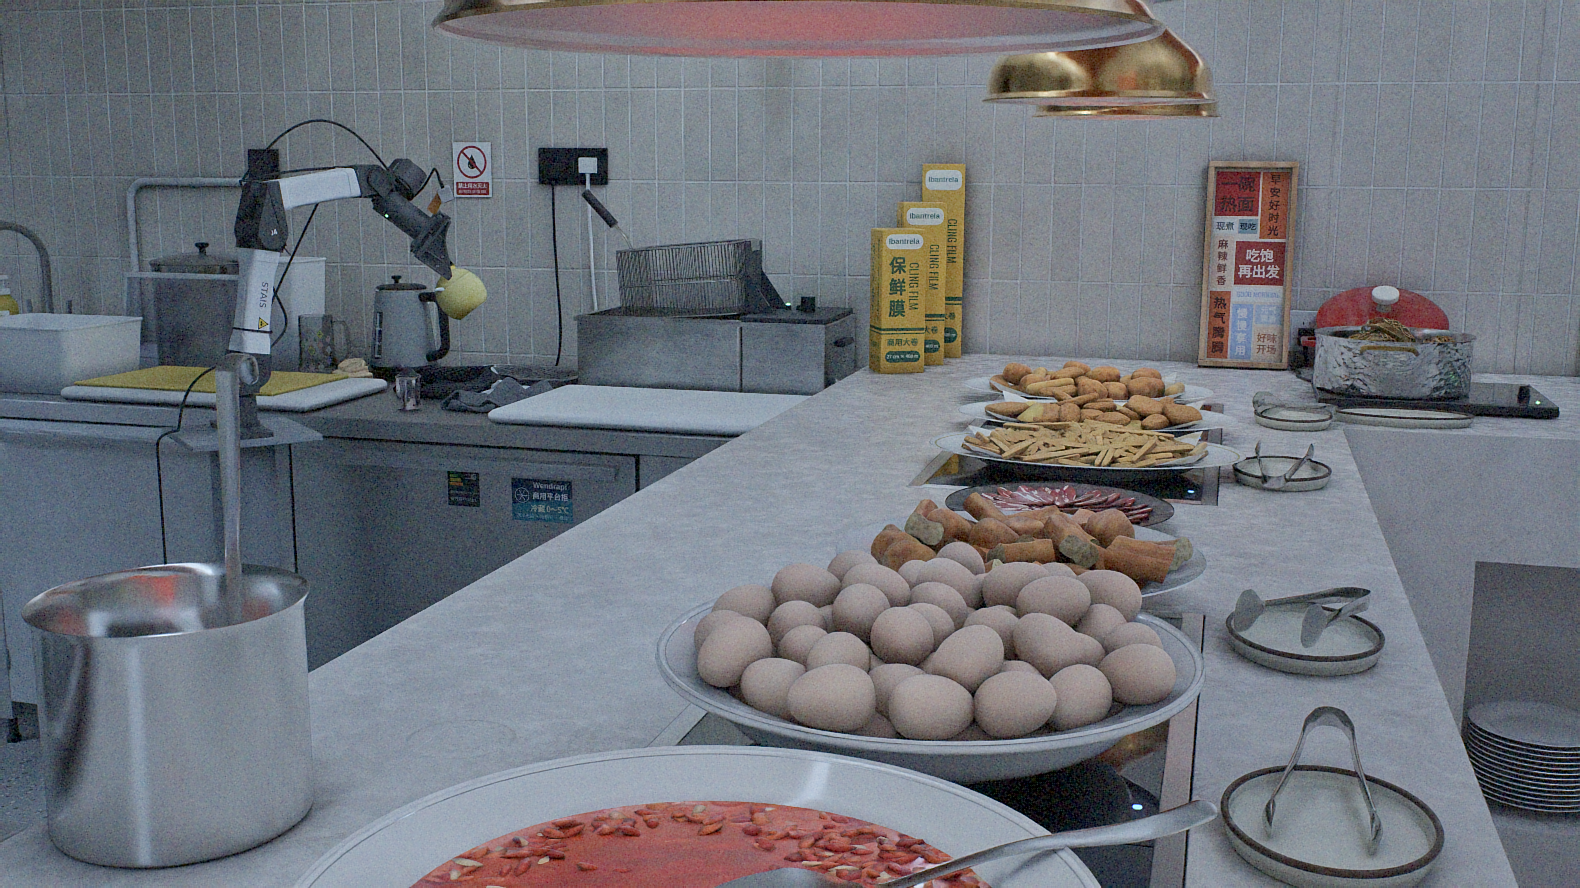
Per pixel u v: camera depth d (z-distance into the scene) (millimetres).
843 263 3547
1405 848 968
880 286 3131
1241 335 3266
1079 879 779
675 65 3576
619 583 1591
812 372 3291
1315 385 2840
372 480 3155
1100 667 1064
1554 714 2738
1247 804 1034
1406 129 3174
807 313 3380
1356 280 3250
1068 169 3373
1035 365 3295
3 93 4097
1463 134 3146
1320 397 2728
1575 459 2454
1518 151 3123
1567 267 3135
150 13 3932
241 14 3861
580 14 756
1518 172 3130
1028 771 1016
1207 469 2187
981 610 1121
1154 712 1006
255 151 3907
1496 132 3128
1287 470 2153
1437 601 2549
